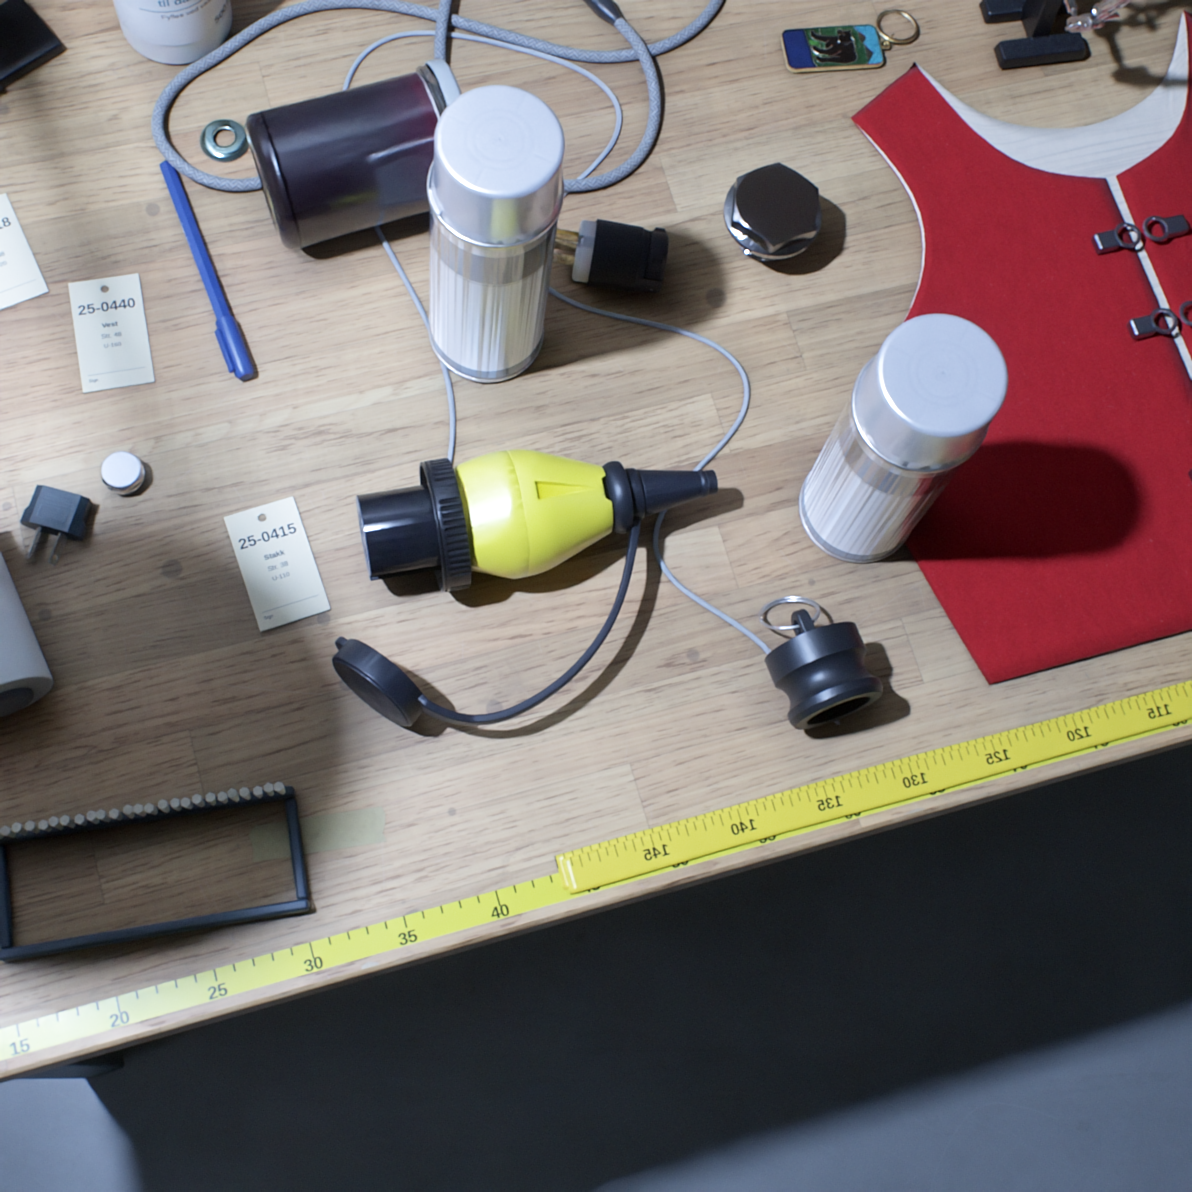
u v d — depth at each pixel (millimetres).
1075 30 930
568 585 891
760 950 1733
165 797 837
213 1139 1628
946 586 909
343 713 859
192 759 844
